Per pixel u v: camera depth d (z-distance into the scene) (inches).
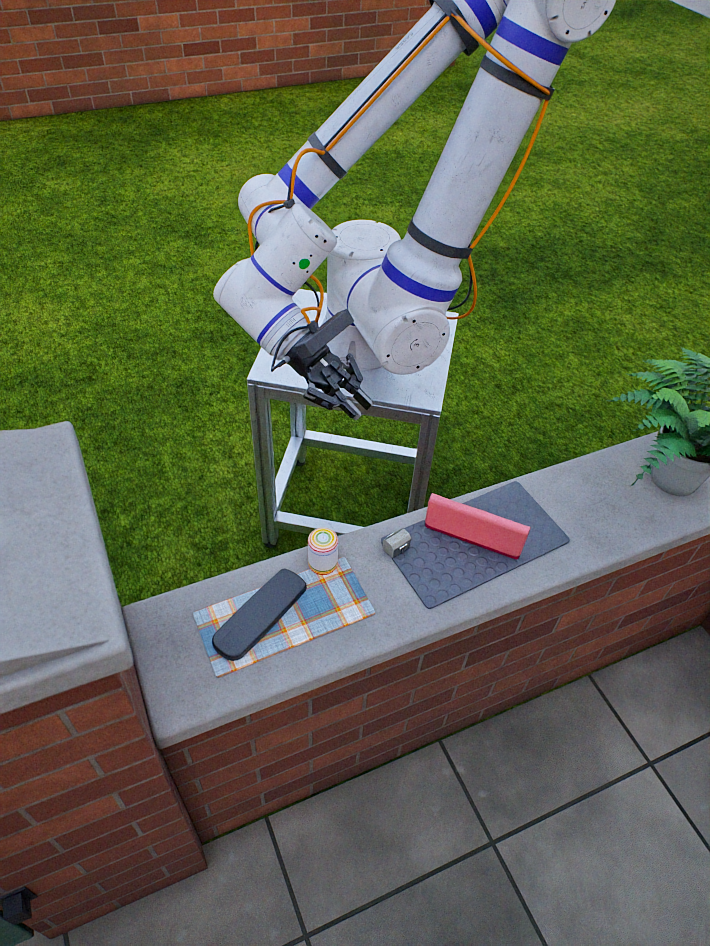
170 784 45.70
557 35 41.86
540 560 52.06
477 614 48.91
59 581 31.24
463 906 59.23
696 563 62.71
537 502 55.77
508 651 58.91
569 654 66.44
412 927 58.08
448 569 51.01
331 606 48.71
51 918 52.95
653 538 53.84
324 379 50.10
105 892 53.78
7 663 28.12
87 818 42.79
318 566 49.51
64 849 44.71
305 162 49.37
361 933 57.66
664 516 55.33
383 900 59.29
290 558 51.30
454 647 53.35
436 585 50.06
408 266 51.56
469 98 46.16
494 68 44.09
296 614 48.19
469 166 47.27
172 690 44.32
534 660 63.43
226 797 56.15
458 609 49.02
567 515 55.01
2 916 49.10
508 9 43.10
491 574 50.87
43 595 30.51
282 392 64.01
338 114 48.57
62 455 36.69
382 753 64.53
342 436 87.82
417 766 66.73
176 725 42.86
